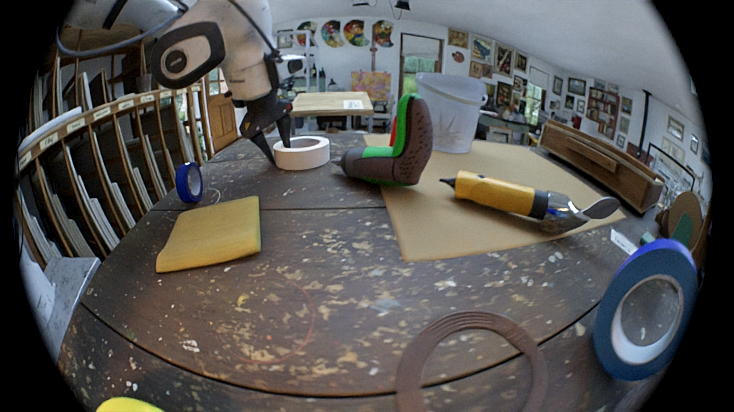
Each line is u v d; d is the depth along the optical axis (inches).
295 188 12.81
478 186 10.64
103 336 2.44
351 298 6.41
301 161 15.06
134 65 35.17
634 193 9.84
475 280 6.89
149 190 49.21
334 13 136.99
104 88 24.17
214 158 18.30
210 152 84.11
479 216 10.51
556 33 80.38
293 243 8.57
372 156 12.20
